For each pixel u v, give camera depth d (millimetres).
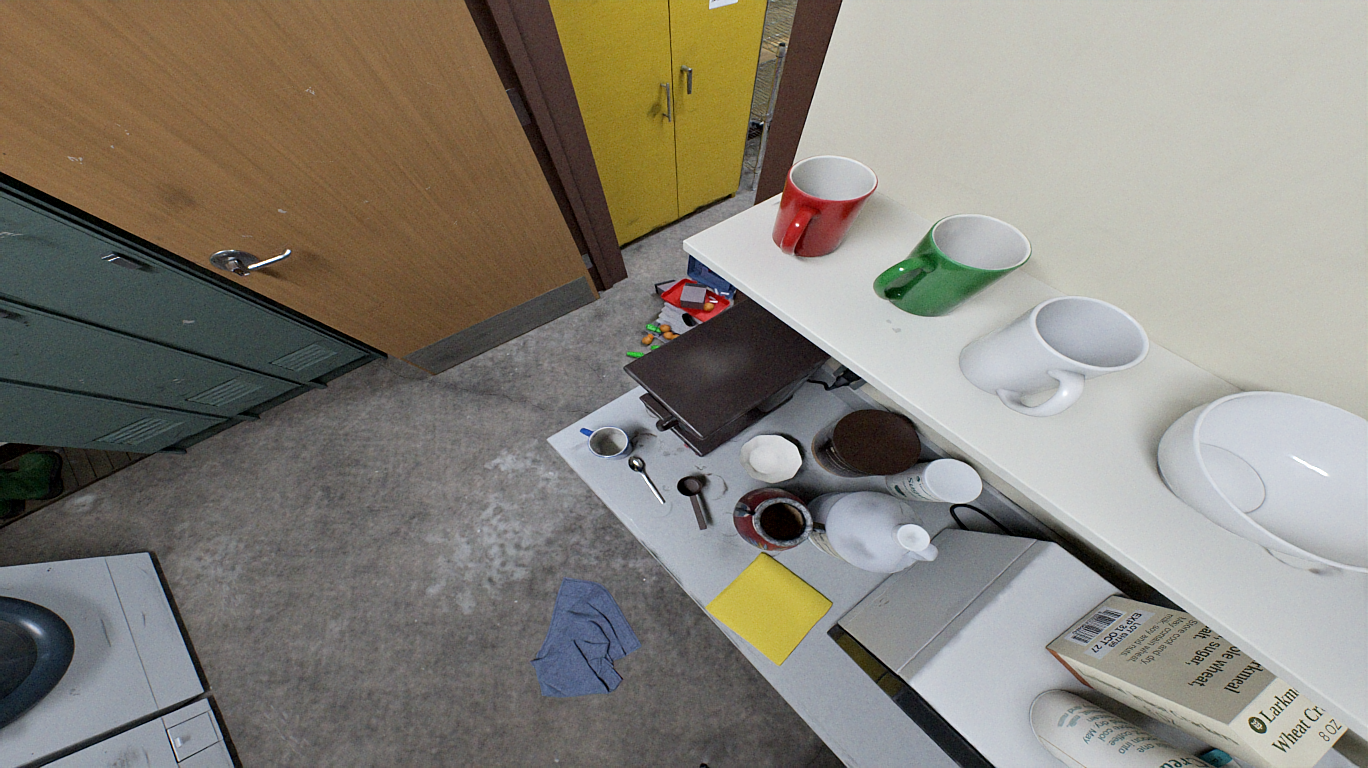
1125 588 714
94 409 1378
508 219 1405
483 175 1219
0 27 609
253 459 1770
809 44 428
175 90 753
